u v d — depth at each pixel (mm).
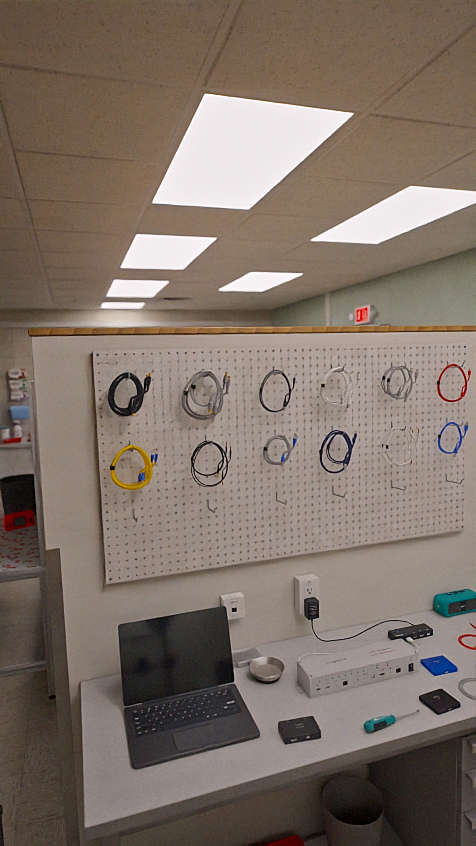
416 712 1380
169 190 2577
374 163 2280
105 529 1522
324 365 1697
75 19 1286
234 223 3176
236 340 1618
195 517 1604
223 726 1331
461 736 1404
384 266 4775
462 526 1922
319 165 2286
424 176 2476
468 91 1689
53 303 6747
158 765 1223
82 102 1684
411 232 3557
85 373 1488
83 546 1531
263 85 1615
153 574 1579
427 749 1542
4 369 7176
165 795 1137
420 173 2420
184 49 1420
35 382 1450
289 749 1262
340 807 1806
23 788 2296
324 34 1374
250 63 1495
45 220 2994
